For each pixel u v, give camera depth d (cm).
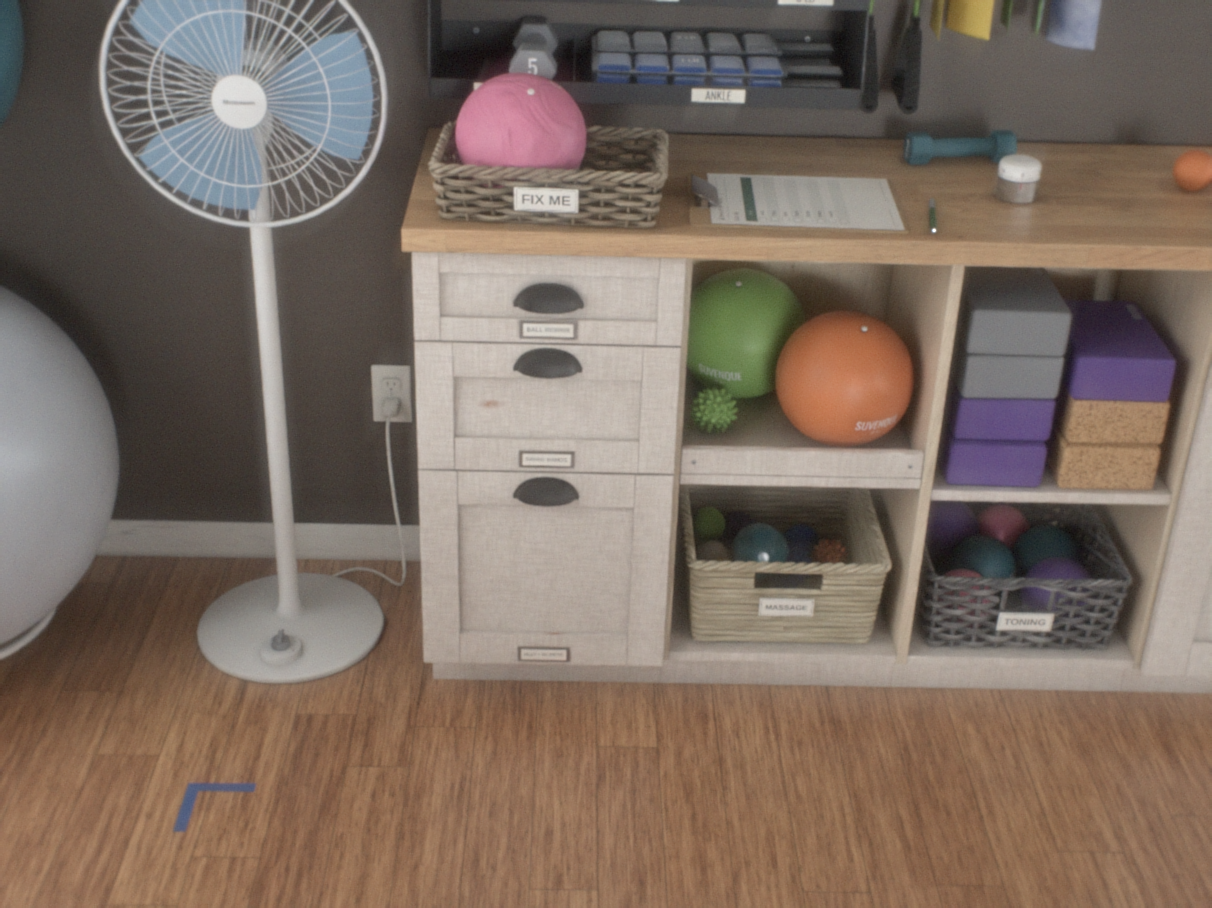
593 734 268.2
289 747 263.0
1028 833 250.7
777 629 272.6
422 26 264.4
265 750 262.2
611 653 269.2
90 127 271.9
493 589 263.7
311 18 263.6
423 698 275.2
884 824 251.4
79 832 244.6
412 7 262.9
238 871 238.3
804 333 256.9
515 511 256.7
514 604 265.2
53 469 247.5
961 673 280.8
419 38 265.3
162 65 242.5
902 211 241.9
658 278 237.8
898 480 256.2
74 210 278.8
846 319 255.7
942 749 267.6
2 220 279.6
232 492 306.1
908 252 233.1
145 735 264.6
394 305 288.1
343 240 282.0
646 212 230.9
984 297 248.5
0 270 284.0
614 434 250.2
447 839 245.4
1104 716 276.8
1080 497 258.2
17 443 242.5
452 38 265.0
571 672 279.6
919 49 257.1
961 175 257.8
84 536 257.6
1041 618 270.7
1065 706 278.8
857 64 250.6
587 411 248.2
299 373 294.3
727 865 242.4
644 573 261.7
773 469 255.0
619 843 245.8
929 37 266.4
